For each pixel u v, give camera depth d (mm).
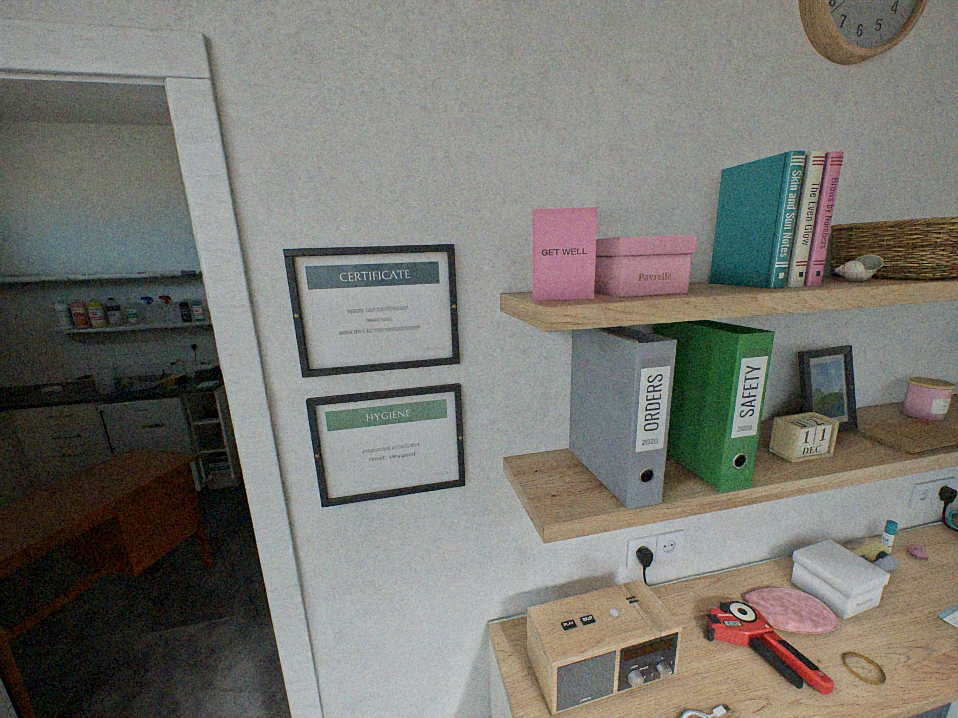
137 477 2142
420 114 739
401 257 786
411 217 778
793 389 1092
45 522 1787
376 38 697
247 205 715
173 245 3355
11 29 586
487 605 1044
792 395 1097
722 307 675
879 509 1292
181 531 2321
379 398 833
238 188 706
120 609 2225
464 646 1060
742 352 712
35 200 3091
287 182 720
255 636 2036
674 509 759
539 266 679
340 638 971
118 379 3441
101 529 2046
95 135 3075
